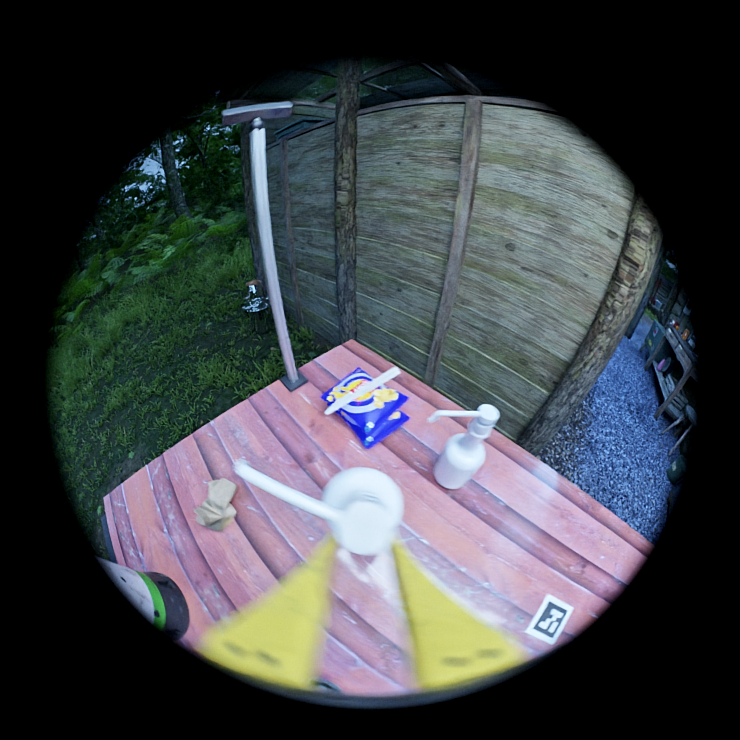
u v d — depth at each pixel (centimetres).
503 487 45.5
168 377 164.7
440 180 69.3
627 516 83.2
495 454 51.6
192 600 24.5
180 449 48.4
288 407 60.4
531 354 81.4
